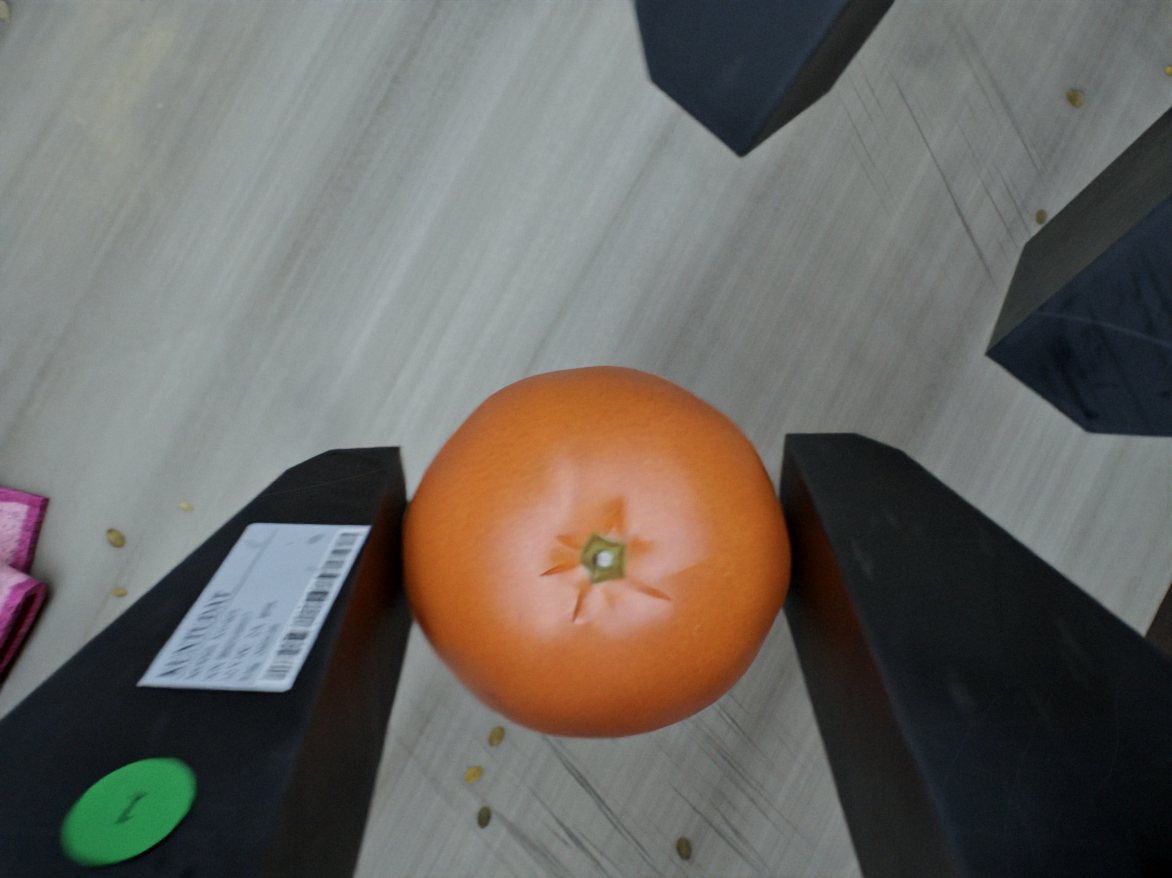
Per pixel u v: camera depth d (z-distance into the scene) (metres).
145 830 0.072
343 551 0.102
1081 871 0.067
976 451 0.292
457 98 0.295
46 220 0.292
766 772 0.286
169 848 0.071
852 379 0.292
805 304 0.293
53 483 0.288
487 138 0.295
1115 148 0.297
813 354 0.293
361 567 0.101
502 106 0.295
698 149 0.295
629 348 0.292
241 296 0.292
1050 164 0.296
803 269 0.294
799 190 0.295
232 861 0.069
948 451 0.292
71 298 0.291
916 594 0.094
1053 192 0.296
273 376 0.291
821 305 0.293
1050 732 0.078
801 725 0.287
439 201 0.294
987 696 0.081
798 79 0.065
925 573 0.097
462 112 0.295
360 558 0.102
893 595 0.094
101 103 0.294
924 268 0.294
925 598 0.093
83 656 0.090
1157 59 0.298
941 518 0.105
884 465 0.115
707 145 0.296
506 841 0.284
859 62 0.297
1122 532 0.291
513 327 0.292
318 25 0.296
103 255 0.292
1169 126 0.069
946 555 0.099
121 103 0.294
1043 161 0.296
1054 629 0.089
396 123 0.295
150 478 0.289
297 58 0.296
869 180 0.296
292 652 0.089
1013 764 0.075
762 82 0.065
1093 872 0.067
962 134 0.297
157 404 0.290
